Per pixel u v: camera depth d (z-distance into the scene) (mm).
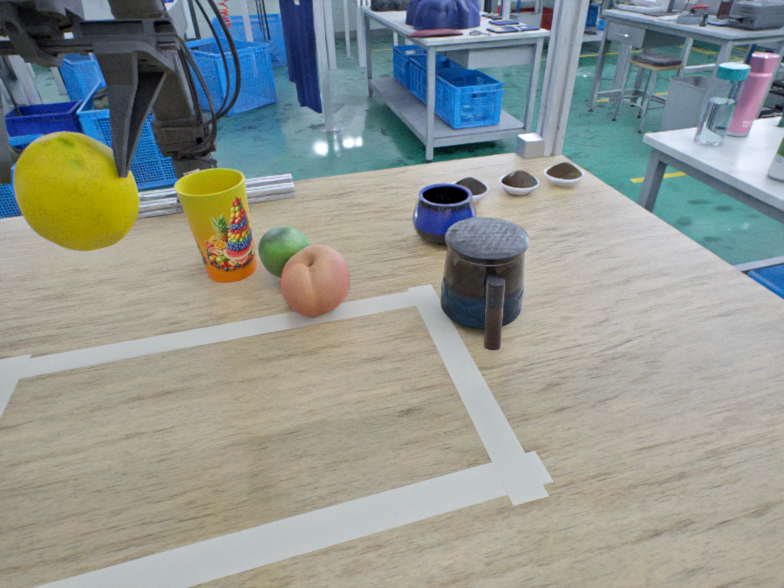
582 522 366
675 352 509
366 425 444
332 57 5693
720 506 373
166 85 648
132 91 308
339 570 343
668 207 2732
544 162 931
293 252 581
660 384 474
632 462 406
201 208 565
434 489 391
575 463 407
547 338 532
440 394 472
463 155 3454
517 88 4860
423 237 685
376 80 4634
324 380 491
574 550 350
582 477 396
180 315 583
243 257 625
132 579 342
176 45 316
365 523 370
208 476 407
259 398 474
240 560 351
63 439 441
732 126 1499
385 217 769
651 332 535
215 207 567
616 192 818
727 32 2879
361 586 335
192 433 443
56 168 307
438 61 4131
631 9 3668
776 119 1628
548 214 762
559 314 564
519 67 5603
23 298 620
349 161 3424
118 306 601
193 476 407
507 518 370
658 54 3650
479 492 388
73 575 346
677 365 494
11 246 729
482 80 3589
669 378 480
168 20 311
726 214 2647
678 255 657
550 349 518
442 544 356
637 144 3530
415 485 394
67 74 4279
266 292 616
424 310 577
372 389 479
